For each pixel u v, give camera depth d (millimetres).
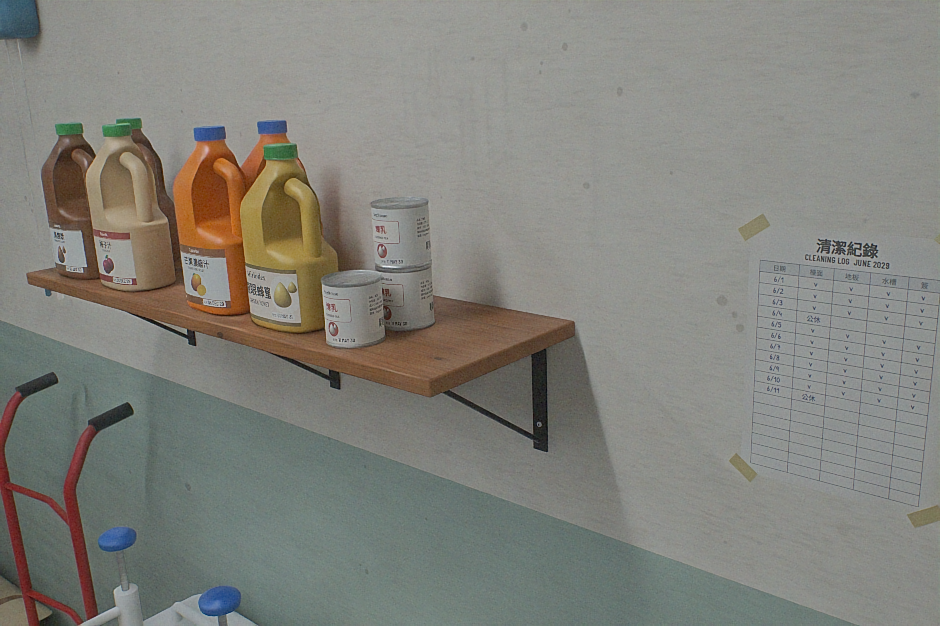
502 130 1206
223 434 1860
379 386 1496
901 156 889
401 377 1026
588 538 1272
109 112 1863
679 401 1122
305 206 1158
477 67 1209
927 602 975
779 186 977
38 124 2084
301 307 1175
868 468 983
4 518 2860
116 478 2247
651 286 1110
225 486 1904
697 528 1148
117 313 2043
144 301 1394
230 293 1277
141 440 2110
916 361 924
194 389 1895
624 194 1105
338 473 1628
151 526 2180
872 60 887
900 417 948
